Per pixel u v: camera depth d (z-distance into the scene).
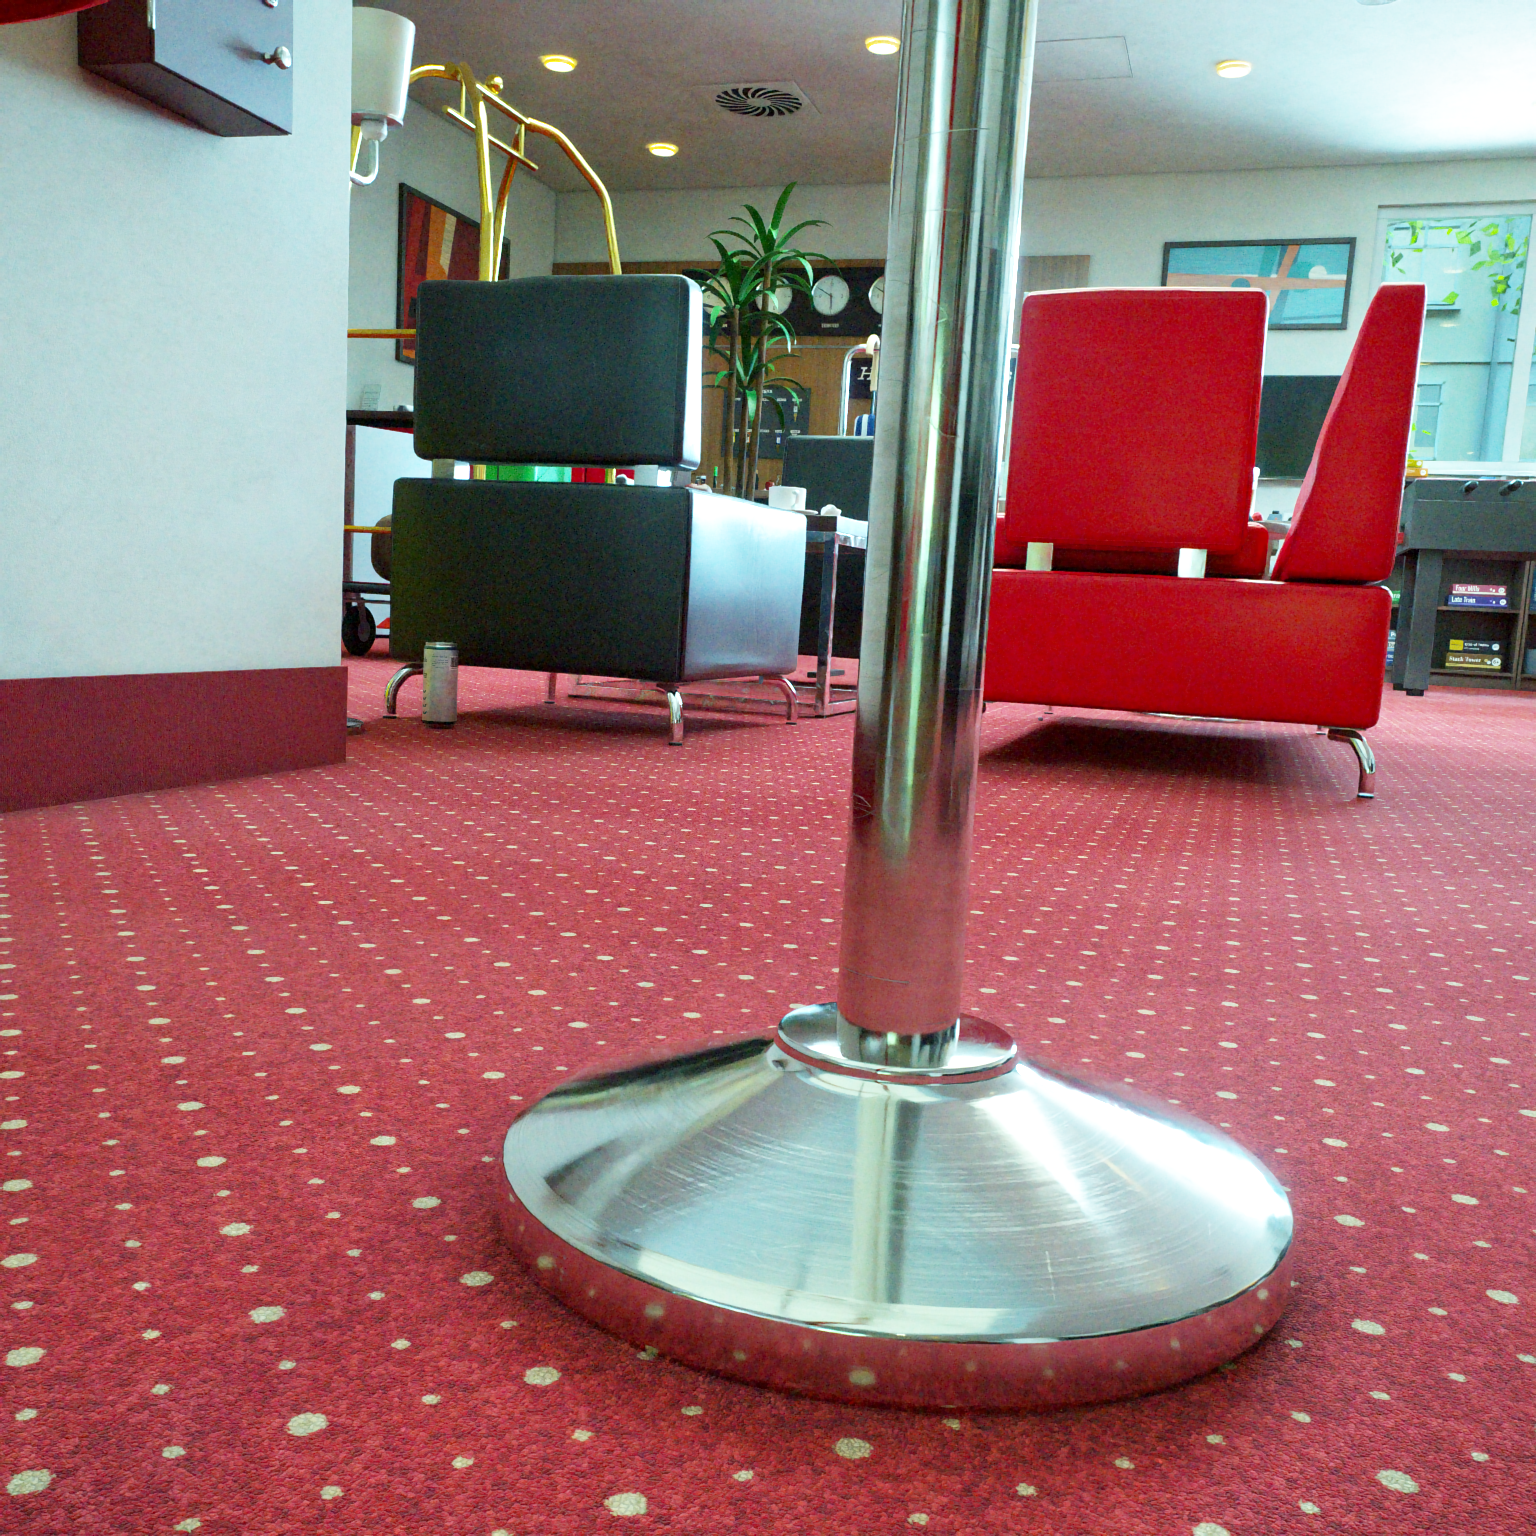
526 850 1.428
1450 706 5.623
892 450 0.575
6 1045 0.776
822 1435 0.455
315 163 1.866
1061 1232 0.513
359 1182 0.624
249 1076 0.747
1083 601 2.414
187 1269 0.540
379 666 4.266
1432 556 6.349
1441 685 8.005
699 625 2.546
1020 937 1.169
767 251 5.167
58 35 1.471
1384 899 1.435
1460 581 8.188
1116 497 2.494
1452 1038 0.951
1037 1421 0.471
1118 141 7.978
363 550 6.150
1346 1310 0.561
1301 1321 0.550
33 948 0.970
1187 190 8.456
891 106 7.616
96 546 1.570
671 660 2.499
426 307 2.608
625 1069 0.656
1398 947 1.218
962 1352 0.467
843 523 3.285
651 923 1.143
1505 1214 0.666
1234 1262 0.524
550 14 6.683
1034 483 2.534
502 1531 0.402
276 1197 0.605
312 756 1.949
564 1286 0.521
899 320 0.570
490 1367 0.484
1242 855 1.659
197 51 1.524
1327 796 2.306
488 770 2.026
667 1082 0.613
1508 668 8.010
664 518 2.477
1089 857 1.582
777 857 1.470
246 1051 0.786
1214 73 6.945
